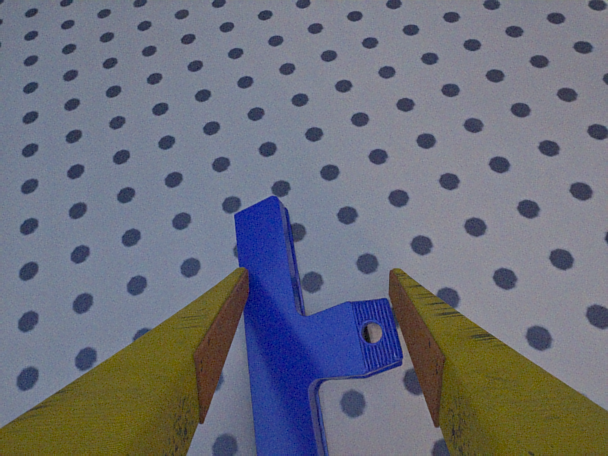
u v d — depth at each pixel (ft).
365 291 0.588
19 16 0.971
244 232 0.606
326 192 0.667
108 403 0.260
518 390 0.273
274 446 0.475
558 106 0.692
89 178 0.733
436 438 0.498
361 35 0.818
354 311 0.506
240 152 0.722
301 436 0.470
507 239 0.599
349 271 0.603
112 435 0.231
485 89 0.725
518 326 0.544
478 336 0.352
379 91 0.749
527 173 0.643
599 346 0.523
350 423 0.515
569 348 0.526
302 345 0.511
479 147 0.673
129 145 0.757
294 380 0.498
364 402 0.524
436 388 0.334
